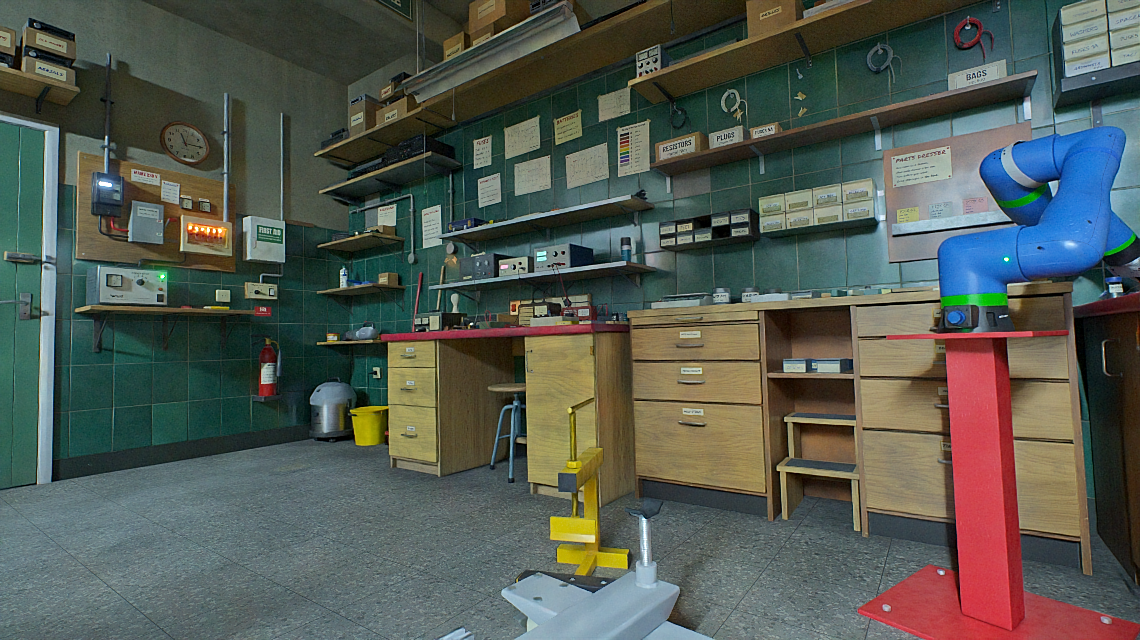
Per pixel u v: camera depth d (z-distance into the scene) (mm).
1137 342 1329
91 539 2058
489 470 3027
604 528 2032
